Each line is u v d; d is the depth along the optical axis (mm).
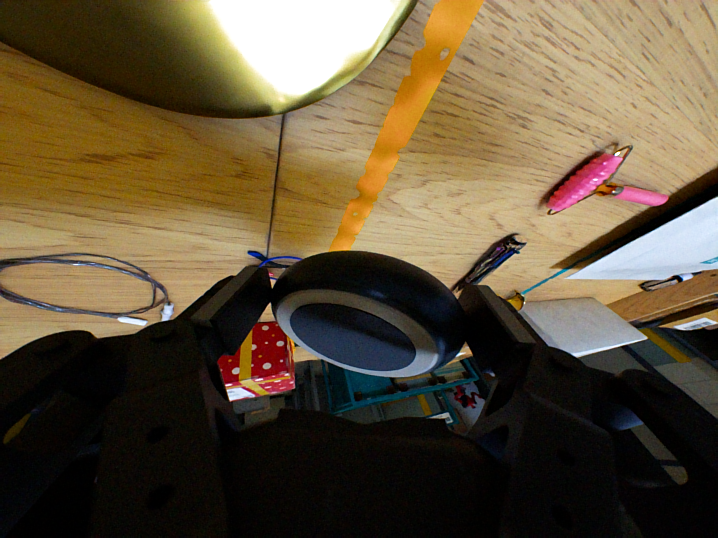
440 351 79
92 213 139
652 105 153
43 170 115
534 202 214
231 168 133
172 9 77
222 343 70
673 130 175
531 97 133
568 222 256
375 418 3764
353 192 164
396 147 142
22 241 145
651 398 50
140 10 76
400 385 1749
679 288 575
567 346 415
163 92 94
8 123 98
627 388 53
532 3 99
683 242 268
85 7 73
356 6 85
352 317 78
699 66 137
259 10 81
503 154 162
